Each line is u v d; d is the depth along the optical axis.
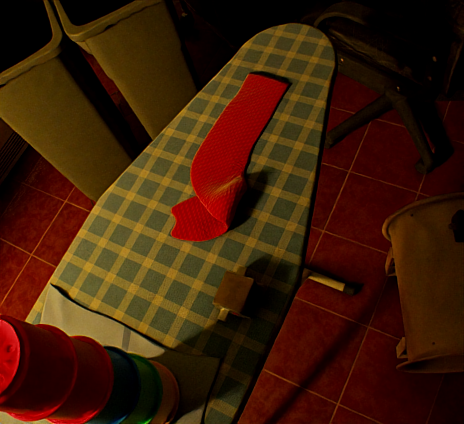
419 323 1.123
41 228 1.867
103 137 1.321
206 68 2.068
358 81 1.789
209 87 0.845
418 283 1.152
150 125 1.376
